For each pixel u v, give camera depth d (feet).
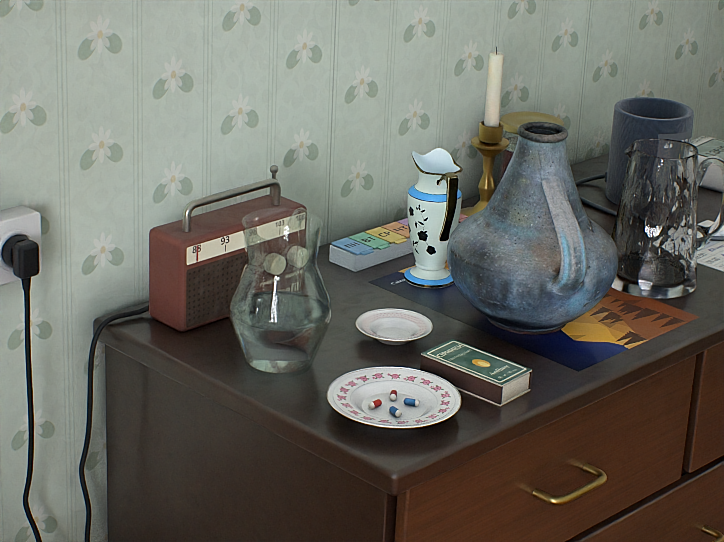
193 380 6.464
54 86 6.438
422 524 6.045
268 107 7.247
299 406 6.222
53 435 6.947
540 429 6.391
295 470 6.271
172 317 6.742
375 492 5.989
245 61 7.078
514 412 6.250
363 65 7.578
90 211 6.737
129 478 7.046
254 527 6.529
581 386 6.469
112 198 6.796
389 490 5.833
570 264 6.501
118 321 6.823
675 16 9.151
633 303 7.199
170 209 7.029
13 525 6.940
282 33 7.178
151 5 6.647
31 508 6.980
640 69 9.070
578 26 8.584
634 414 6.830
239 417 6.430
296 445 6.233
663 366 6.805
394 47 7.684
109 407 7.023
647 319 7.055
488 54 8.157
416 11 7.716
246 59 7.079
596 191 8.441
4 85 6.279
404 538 6.005
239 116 7.146
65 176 6.600
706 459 7.354
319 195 7.627
